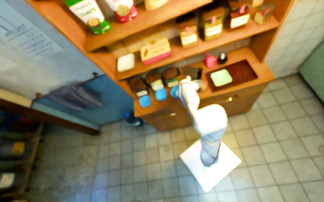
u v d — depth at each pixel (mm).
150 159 1811
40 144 2564
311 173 1289
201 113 447
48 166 2289
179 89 689
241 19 765
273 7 731
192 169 1043
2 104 1193
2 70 1053
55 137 2519
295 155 1378
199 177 1007
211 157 746
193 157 1075
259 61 1065
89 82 1321
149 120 1394
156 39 987
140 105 1246
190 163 1064
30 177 2310
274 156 1426
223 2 826
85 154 2161
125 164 1889
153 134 1946
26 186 2257
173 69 1098
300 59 1454
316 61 1362
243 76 1051
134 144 1972
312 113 1478
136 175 1781
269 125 1555
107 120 2189
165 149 1805
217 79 1104
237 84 1027
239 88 1030
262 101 1683
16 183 2080
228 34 848
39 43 906
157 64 928
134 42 984
